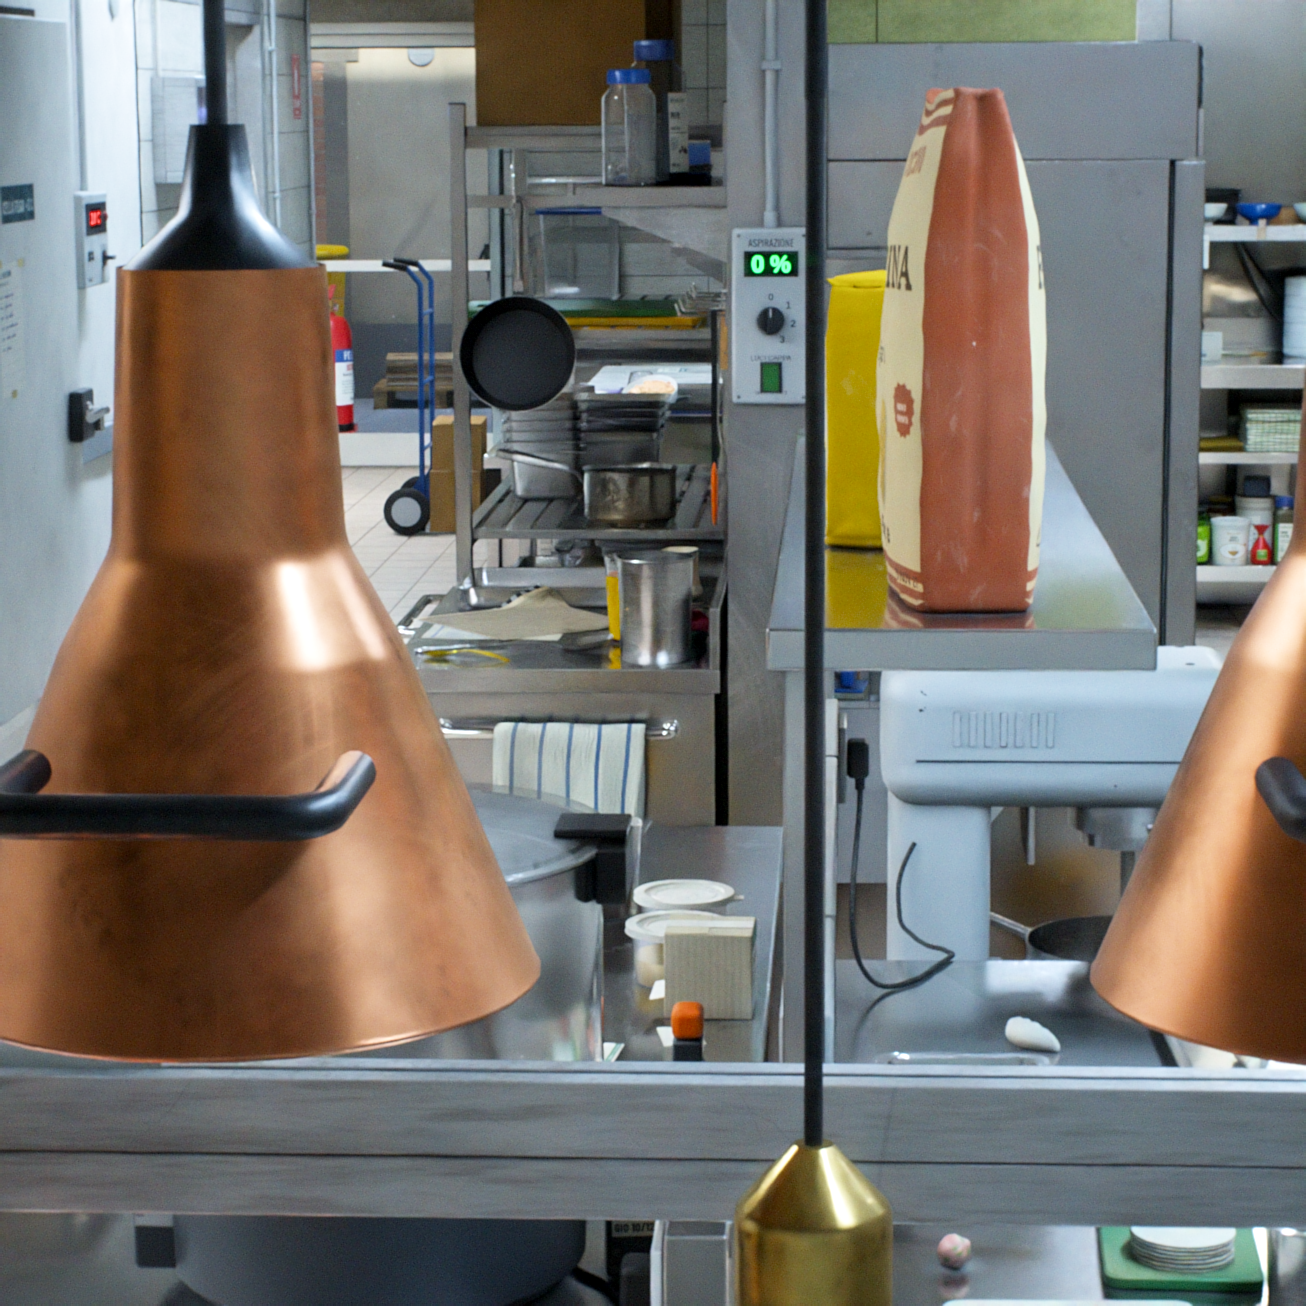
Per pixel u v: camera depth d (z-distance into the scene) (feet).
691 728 17.157
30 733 3.056
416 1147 4.028
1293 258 37.361
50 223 25.310
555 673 17.110
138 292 2.961
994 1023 11.083
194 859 2.897
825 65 2.962
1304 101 37.030
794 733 7.350
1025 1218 3.997
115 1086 4.038
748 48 16.249
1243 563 35.772
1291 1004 2.847
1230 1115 3.959
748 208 16.386
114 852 2.914
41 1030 2.906
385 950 2.930
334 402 3.044
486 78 19.908
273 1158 4.042
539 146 19.681
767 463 16.603
